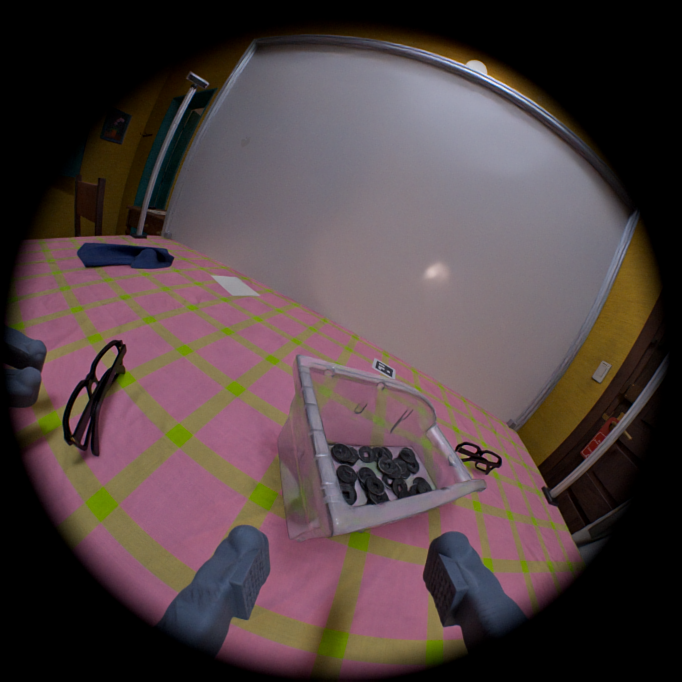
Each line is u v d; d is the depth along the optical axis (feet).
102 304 0.797
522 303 1.722
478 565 0.167
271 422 0.852
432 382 2.126
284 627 0.237
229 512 0.469
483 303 1.853
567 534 0.704
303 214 1.993
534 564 0.497
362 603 0.345
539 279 1.578
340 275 2.132
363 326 2.252
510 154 1.197
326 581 0.389
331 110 1.469
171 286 1.363
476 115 1.121
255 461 0.664
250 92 1.458
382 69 1.109
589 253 1.237
